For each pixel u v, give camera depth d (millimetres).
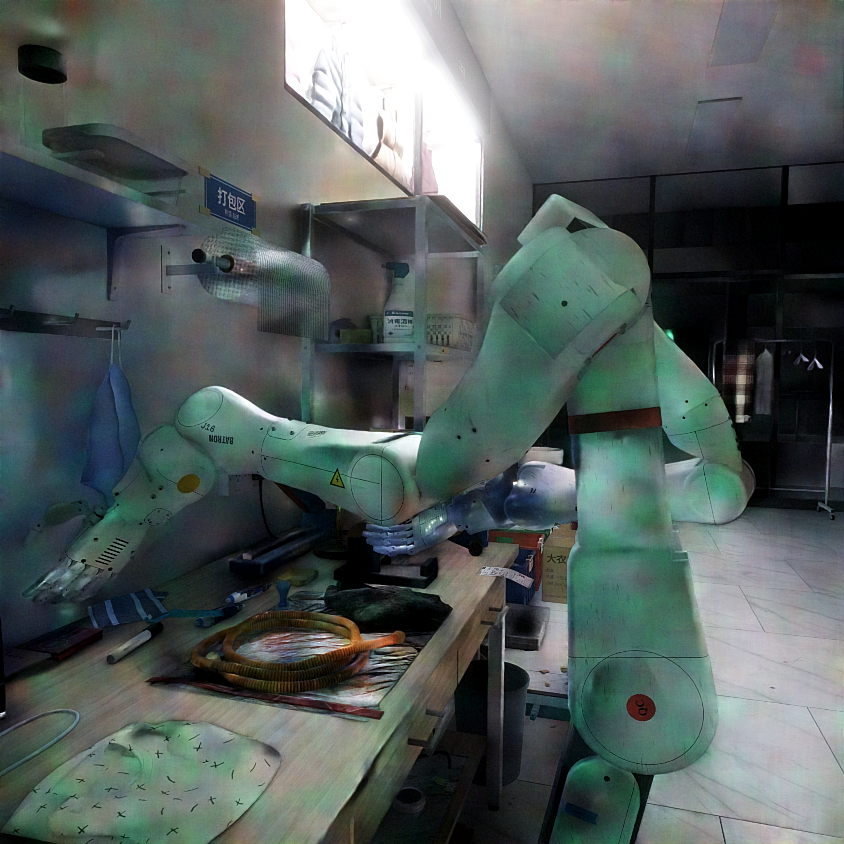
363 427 2708
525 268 563
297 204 2121
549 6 3789
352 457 721
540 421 616
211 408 860
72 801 692
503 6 3794
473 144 4763
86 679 1025
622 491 766
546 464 1163
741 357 6409
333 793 747
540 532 4652
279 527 2066
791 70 4531
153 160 1287
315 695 978
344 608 1289
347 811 736
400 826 1535
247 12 1818
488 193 4952
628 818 775
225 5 1720
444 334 2562
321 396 2326
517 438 623
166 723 852
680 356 975
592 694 746
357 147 2602
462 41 3962
